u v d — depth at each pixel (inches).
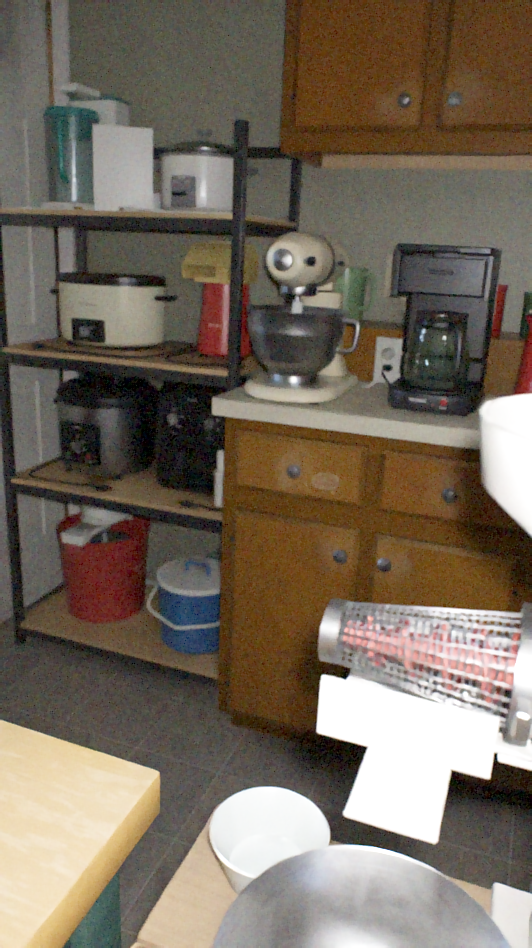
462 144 60.84
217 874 19.56
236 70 77.61
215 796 65.07
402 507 57.58
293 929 16.73
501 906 18.56
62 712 75.71
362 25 60.45
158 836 60.27
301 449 59.40
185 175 69.49
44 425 94.42
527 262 72.33
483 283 53.70
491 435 13.24
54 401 85.72
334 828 62.04
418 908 16.60
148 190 72.72
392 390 58.85
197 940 17.62
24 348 77.12
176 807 63.55
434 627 17.27
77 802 18.74
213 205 70.86
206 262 70.84
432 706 14.84
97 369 73.49
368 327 70.59
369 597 60.89
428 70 60.27
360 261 78.24
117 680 81.82
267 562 63.36
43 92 84.80
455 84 59.13
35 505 95.22
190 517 74.13
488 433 13.37
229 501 64.04
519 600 56.93
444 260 54.17
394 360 69.97
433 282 54.87
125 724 74.33
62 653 86.64
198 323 87.04
